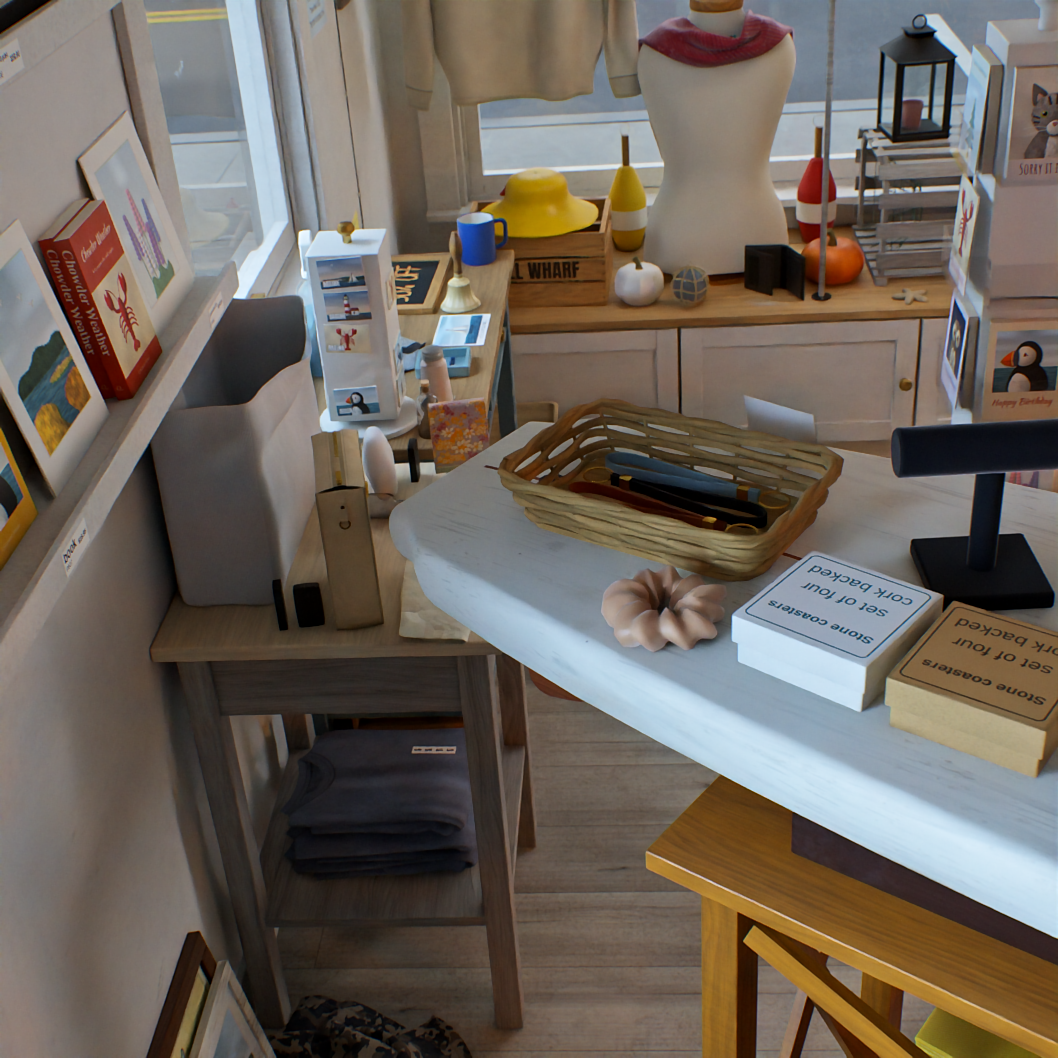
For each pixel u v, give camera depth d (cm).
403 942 268.2
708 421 146.2
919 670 112.1
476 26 388.6
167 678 218.3
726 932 130.9
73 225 178.7
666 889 275.2
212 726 219.7
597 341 390.9
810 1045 243.2
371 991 258.9
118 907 195.9
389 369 255.5
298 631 211.3
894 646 115.8
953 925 119.2
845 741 112.9
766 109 382.8
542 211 388.3
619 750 310.1
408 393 275.8
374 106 404.6
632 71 394.5
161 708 215.2
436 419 239.7
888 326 384.5
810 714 116.0
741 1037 137.8
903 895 121.6
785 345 389.5
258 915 239.3
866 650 114.6
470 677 212.6
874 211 425.4
